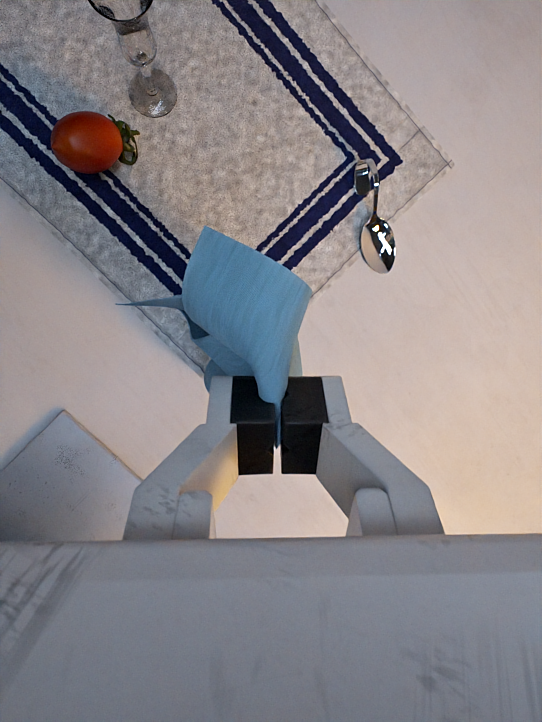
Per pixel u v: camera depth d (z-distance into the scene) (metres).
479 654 0.054
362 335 0.532
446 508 0.557
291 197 0.509
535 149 0.541
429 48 0.519
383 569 0.062
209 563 0.062
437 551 0.065
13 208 0.481
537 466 0.567
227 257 0.095
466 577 0.061
